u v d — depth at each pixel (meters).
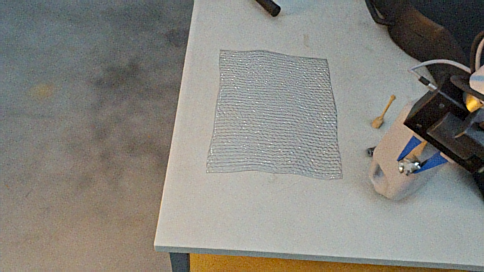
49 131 1.772
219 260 1.269
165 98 1.962
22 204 1.549
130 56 2.121
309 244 0.744
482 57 0.947
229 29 1.118
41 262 1.422
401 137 0.666
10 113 1.812
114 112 1.875
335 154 0.882
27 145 1.716
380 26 1.196
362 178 0.849
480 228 0.803
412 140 0.592
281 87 0.996
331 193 0.818
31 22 2.207
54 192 1.594
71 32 2.190
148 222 1.554
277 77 1.017
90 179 1.645
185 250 0.733
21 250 1.441
